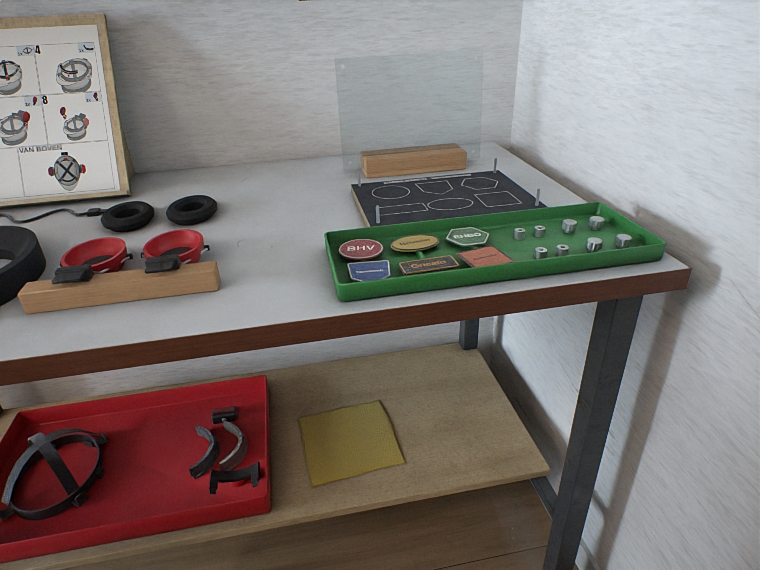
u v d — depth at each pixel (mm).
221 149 1108
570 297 631
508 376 1426
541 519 1241
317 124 1121
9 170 911
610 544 1012
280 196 924
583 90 909
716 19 622
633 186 810
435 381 1295
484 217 754
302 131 1122
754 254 611
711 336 692
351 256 675
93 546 936
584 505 907
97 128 931
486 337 1505
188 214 810
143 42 985
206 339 561
